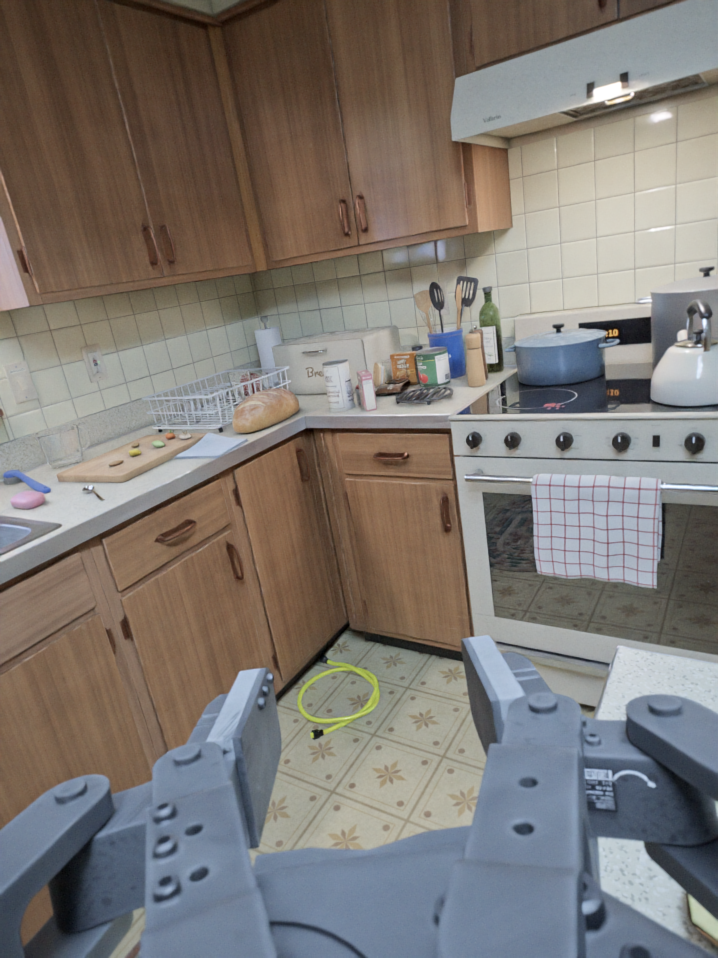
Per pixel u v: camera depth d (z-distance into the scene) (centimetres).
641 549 147.6
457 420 168.9
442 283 225.0
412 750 181.2
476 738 181.7
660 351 168.4
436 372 205.4
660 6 144.8
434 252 223.1
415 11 170.5
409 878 7.6
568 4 152.5
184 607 163.7
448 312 227.7
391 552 203.8
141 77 180.7
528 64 153.0
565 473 157.9
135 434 213.8
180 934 6.2
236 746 11.9
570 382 180.4
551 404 163.3
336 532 214.8
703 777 8.8
